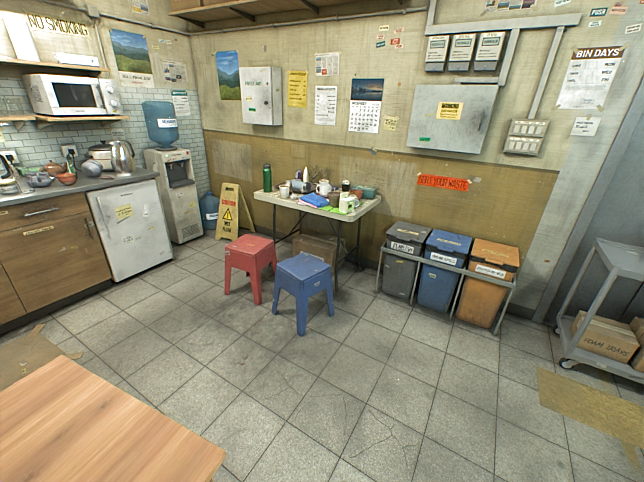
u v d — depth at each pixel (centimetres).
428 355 182.1
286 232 316.5
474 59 179.1
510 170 190.0
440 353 183.9
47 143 218.1
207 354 176.5
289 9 223.3
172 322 200.2
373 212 252.8
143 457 45.8
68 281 204.8
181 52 285.6
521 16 161.6
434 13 178.9
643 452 134.6
